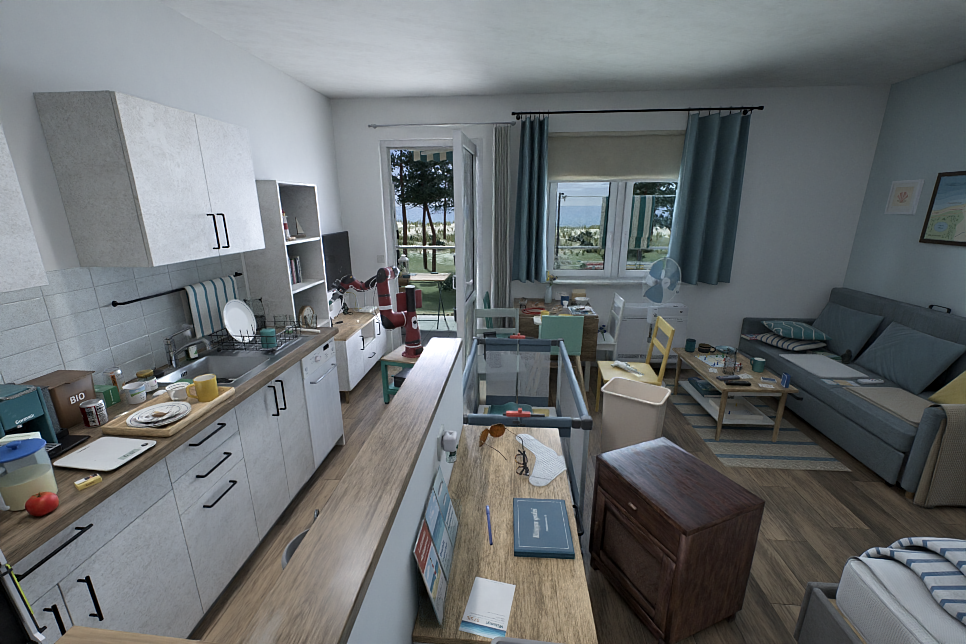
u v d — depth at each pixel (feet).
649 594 5.520
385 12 7.343
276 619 1.860
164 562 4.906
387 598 2.475
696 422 11.063
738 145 12.383
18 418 4.211
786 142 12.538
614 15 7.504
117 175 5.326
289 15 7.439
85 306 5.790
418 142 13.545
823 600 4.906
